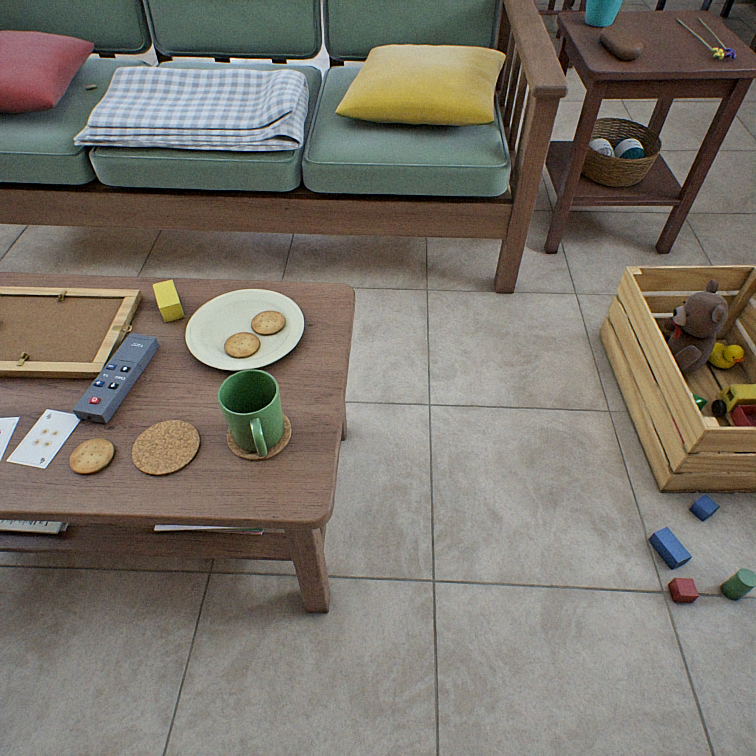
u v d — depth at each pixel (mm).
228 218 1563
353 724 972
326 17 1733
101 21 1748
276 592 1118
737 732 970
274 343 961
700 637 1068
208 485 787
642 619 1088
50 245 1868
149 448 821
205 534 1038
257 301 1025
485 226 1547
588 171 1773
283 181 1447
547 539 1193
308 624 1078
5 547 1023
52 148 1439
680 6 3442
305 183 1467
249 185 1457
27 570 1149
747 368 1476
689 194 1687
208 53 1805
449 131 1477
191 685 1011
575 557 1167
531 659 1040
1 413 869
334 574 1142
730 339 1544
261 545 1024
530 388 1467
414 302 1689
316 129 1511
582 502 1250
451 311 1663
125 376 889
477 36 1727
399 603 1104
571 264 1811
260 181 1448
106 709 988
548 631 1072
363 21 1708
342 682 1014
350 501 1250
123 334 975
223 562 1158
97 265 1801
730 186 2115
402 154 1418
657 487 1276
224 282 1078
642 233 1922
